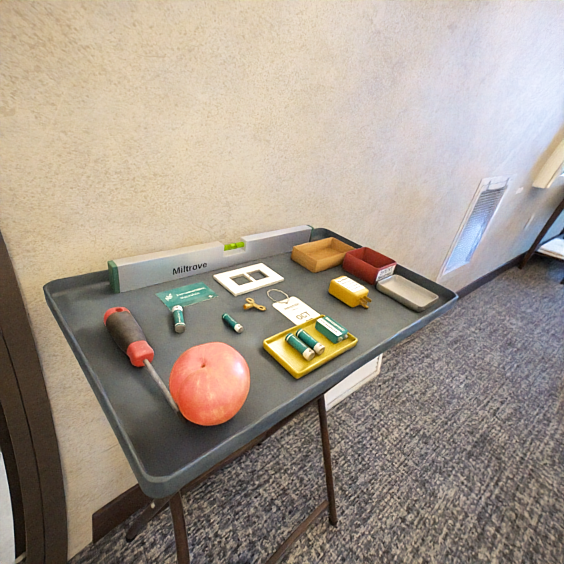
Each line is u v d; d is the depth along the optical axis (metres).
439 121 1.090
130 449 0.314
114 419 0.337
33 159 0.463
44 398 0.624
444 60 0.955
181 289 0.586
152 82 0.508
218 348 0.363
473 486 1.206
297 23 0.617
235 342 0.493
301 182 0.809
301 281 0.676
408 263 1.480
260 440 1.126
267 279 0.651
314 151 0.790
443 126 1.121
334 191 0.908
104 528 0.921
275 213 0.800
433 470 1.225
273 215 0.799
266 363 0.466
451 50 0.955
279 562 0.934
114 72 0.475
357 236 1.095
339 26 0.679
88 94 0.468
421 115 1.008
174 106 0.543
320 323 0.530
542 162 2.040
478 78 1.119
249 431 0.354
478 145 1.369
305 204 0.855
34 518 0.753
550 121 1.752
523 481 1.267
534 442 1.418
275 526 0.996
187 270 0.619
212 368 0.342
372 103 0.844
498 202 1.899
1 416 0.700
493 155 1.521
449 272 1.913
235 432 0.371
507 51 1.151
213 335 0.499
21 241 0.496
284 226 0.842
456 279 2.097
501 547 1.085
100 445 0.785
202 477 0.986
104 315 0.465
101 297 0.536
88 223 0.540
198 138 0.592
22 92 0.434
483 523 1.120
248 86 0.609
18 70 0.427
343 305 0.623
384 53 0.792
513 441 1.399
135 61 0.485
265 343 0.482
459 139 1.239
